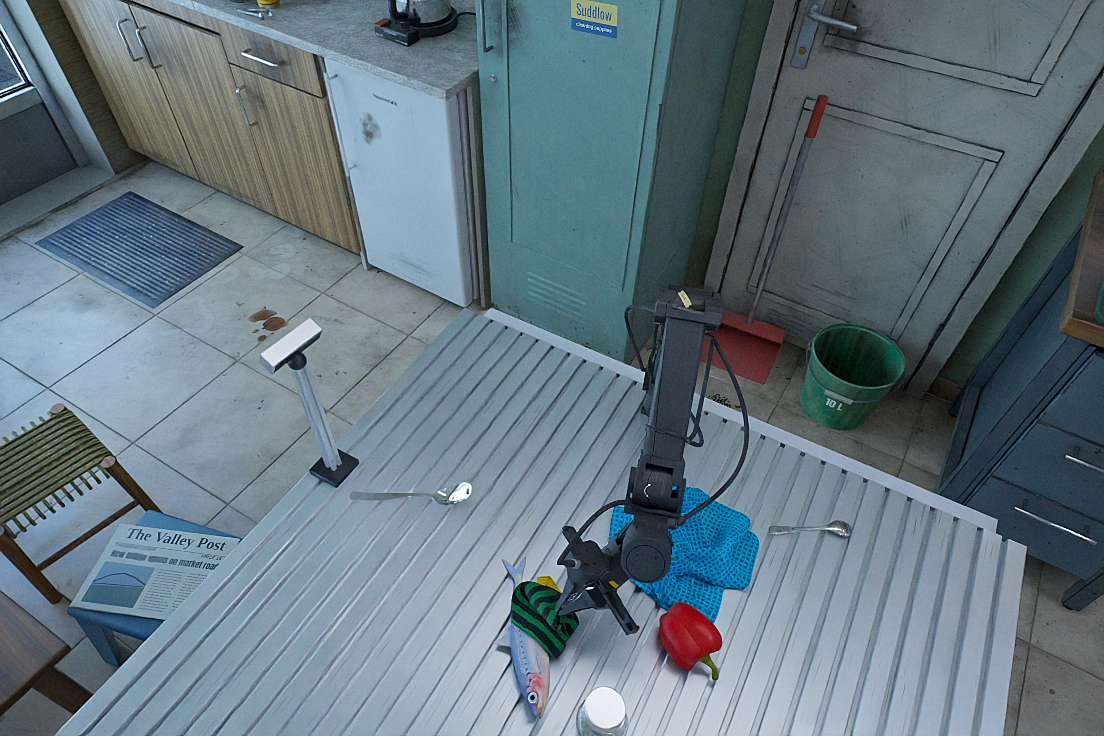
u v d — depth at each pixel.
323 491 1.219
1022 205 1.852
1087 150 1.745
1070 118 1.695
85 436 1.863
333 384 2.379
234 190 2.859
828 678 1.036
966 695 1.027
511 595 1.105
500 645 1.054
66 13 2.685
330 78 2.136
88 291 2.643
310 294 2.663
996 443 1.709
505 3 1.760
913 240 2.071
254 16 2.172
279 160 2.561
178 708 0.991
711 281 2.536
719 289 2.548
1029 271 1.991
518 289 2.437
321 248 2.840
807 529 1.186
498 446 1.304
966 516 1.222
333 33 2.114
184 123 2.738
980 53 1.704
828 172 2.074
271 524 1.176
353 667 1.030
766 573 1.140
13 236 2.843
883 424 2.322
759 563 1.164
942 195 1.950
